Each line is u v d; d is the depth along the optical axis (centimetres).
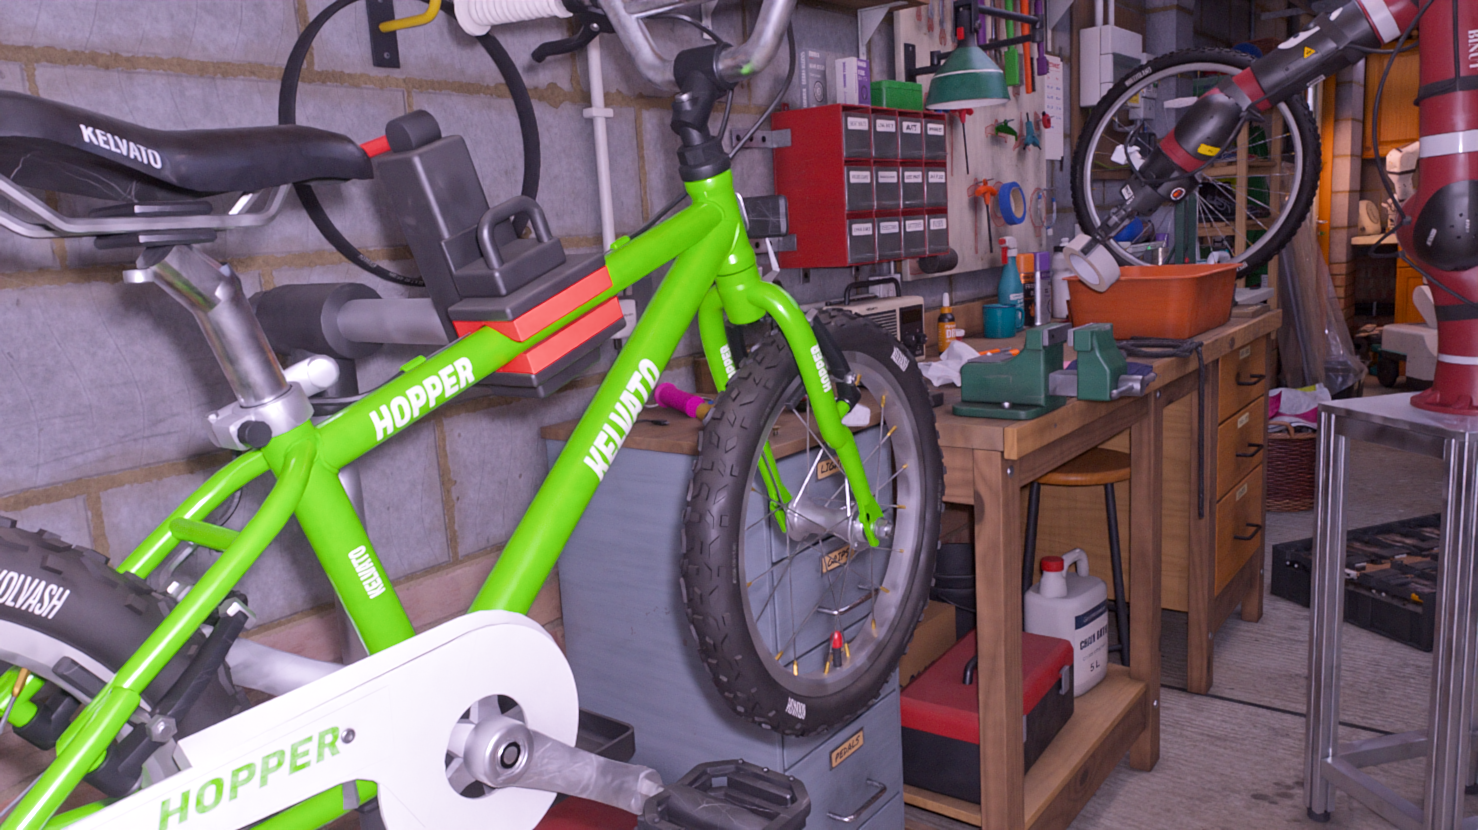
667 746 157.4
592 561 160.5
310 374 57.8
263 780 49.6
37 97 40.9
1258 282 488.7
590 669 165.3
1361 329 698.9
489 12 88.1
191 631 47.3
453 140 66.1
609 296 71.5
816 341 83.5
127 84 113.8
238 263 124.5
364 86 135.9
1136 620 222.6
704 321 87.0
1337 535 195.1
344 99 133.8
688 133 77.8
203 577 48.2
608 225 168.5
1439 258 162.4
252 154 49.9
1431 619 275.6
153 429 118.1
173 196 52.7
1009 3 267.8
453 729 58.8
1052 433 164.5
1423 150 160.9
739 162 197.5
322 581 135.5
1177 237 285.6
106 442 114.3
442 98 145.3
